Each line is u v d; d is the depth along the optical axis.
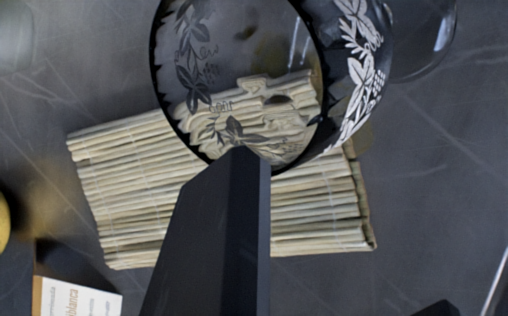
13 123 0.686
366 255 0.511
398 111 0.466
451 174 0.458
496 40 0.419
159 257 0.161
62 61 0.624
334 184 0.500
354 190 0.492
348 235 0.499
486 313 0.478
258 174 0.163
